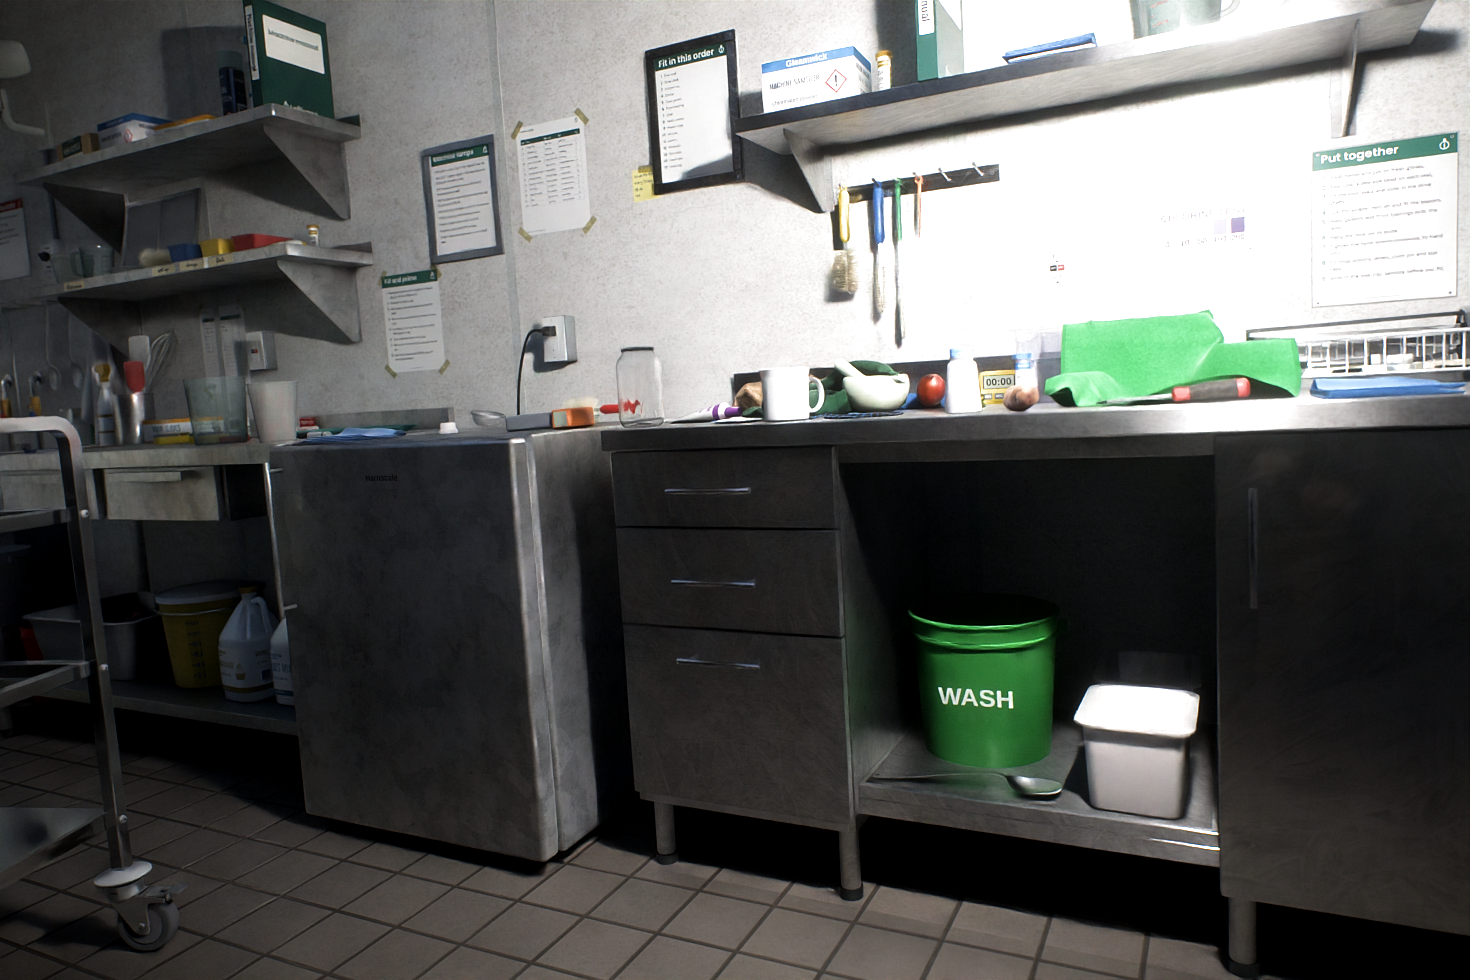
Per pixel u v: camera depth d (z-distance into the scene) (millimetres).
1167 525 1969
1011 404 1535
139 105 3245
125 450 2512
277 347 3077
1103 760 1569
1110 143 1938
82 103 3378
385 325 2860
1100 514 2025
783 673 1747
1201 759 1766
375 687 2064
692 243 2379
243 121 2606
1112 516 2015
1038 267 2025
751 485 1734
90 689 1708
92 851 2182
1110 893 1755
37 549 3795
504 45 2562
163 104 3190
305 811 2332
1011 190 2032
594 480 2069
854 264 2202
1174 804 1530
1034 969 1548
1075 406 1616
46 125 3464
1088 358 1718
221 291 3165
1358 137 1755
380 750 2078
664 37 2351
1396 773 1339
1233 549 1398
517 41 2542
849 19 2145
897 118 1984
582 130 2483
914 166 2117
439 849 2089
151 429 3143
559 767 1951
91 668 1703
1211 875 1795
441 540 1933
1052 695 1827
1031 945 1610
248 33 2602
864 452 1653
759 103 2261
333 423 2962
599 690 2078
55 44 3409
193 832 2251
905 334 2130
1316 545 1351
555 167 2532
